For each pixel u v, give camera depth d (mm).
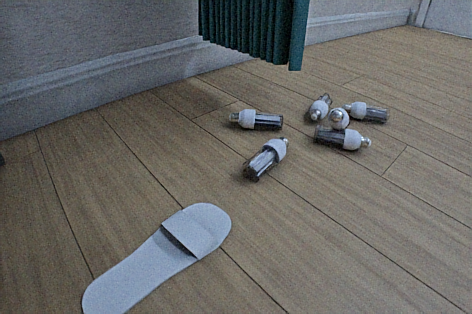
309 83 932
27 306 315
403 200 491
